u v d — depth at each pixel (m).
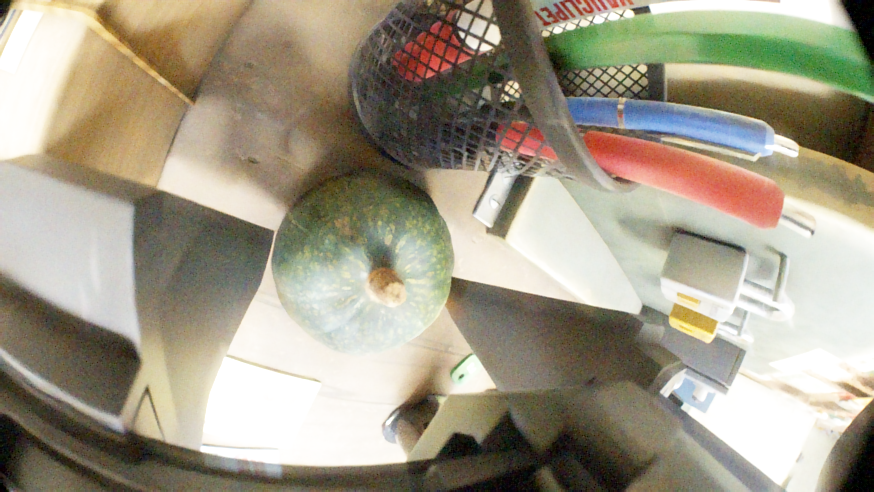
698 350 0.264
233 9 0.063
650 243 0.166
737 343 0.209
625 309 0.311
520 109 0.100
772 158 0.051
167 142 0.072
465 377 0.196
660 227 0.137
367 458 0.176
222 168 0.092
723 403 0.577
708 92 0.091
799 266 0.055
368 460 0.177
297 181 0.110
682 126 0.054
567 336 0.072
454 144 0.139
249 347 0.116
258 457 0.128
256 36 0.082
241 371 0.114
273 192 0.106
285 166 0.106
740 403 0.516
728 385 0.207
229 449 0.117
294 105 0.100
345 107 0.111
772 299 0.064
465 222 0.160
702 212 0.096
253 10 0.076
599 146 0.056
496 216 0.166
